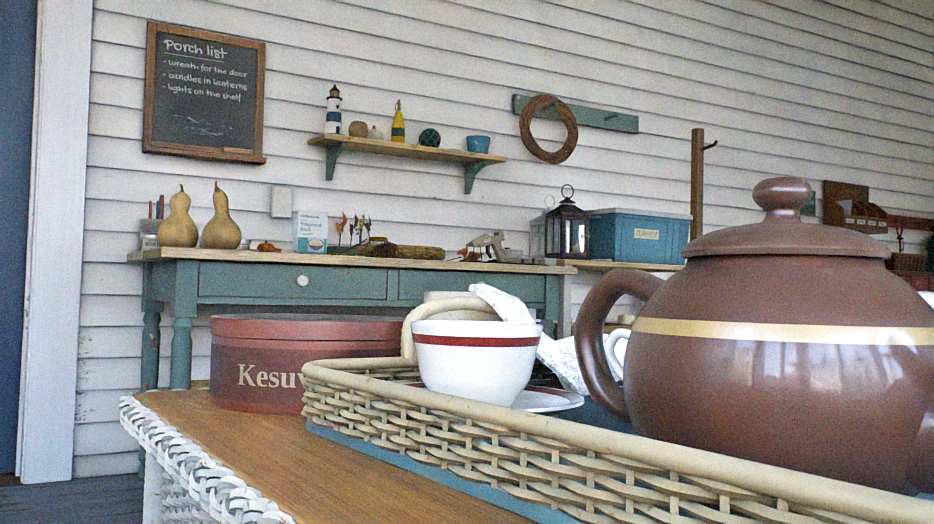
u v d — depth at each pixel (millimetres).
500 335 492
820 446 277
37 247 2654
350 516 329
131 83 2838
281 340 588
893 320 286
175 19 2910
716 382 291
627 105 4024
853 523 214
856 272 301
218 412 593
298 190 3143
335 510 337
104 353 2764
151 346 2731
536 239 3728
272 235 3075
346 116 3253
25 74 2784
